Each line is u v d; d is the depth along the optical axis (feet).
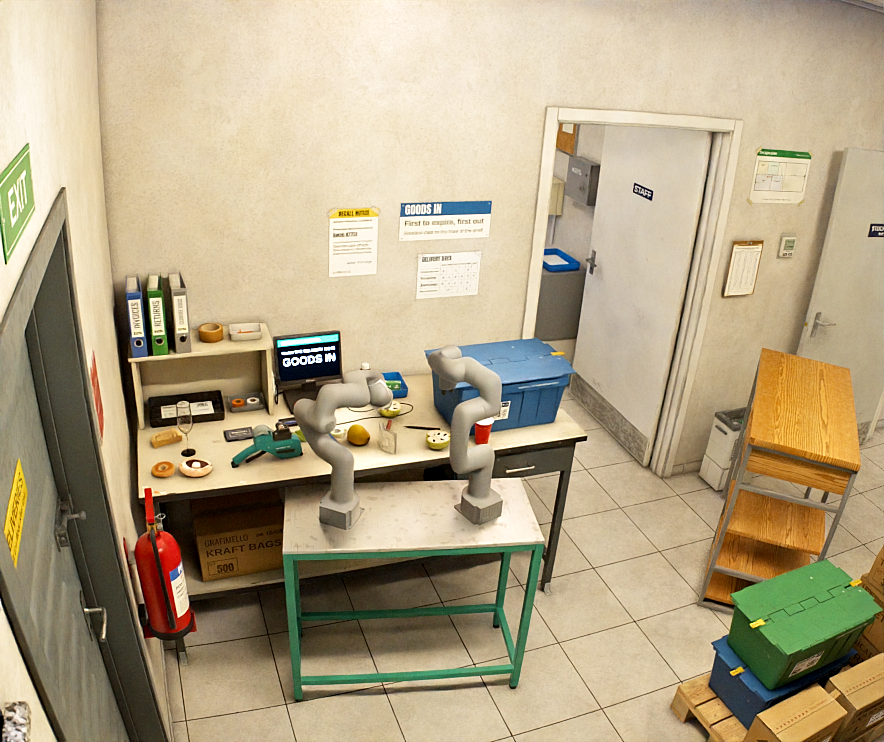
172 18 8.424
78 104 6.358
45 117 4.463
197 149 9.240
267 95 9.256
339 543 8.496
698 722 9.430
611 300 15.752
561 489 10.921
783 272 13.696
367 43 9.396
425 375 11.798
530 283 11.789
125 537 7.525
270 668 9.963
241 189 9.668
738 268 13.126
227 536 10.253
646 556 12.665
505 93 10.339
